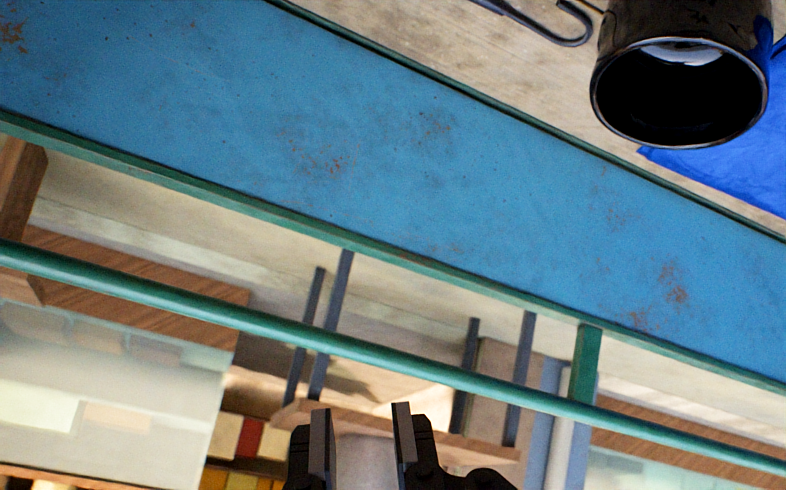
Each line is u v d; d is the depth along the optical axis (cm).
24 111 47.1
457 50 58.3
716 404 345.0
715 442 71.6
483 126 63.6
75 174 205.5
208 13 53.5
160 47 51.6
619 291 68.4
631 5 43.7
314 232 55.7
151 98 50.9
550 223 65.6
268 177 54.0
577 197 67.5
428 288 250.6
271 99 54.9
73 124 48.3
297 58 56.3
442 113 61.8
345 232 56.1
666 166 69.3
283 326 53.0
